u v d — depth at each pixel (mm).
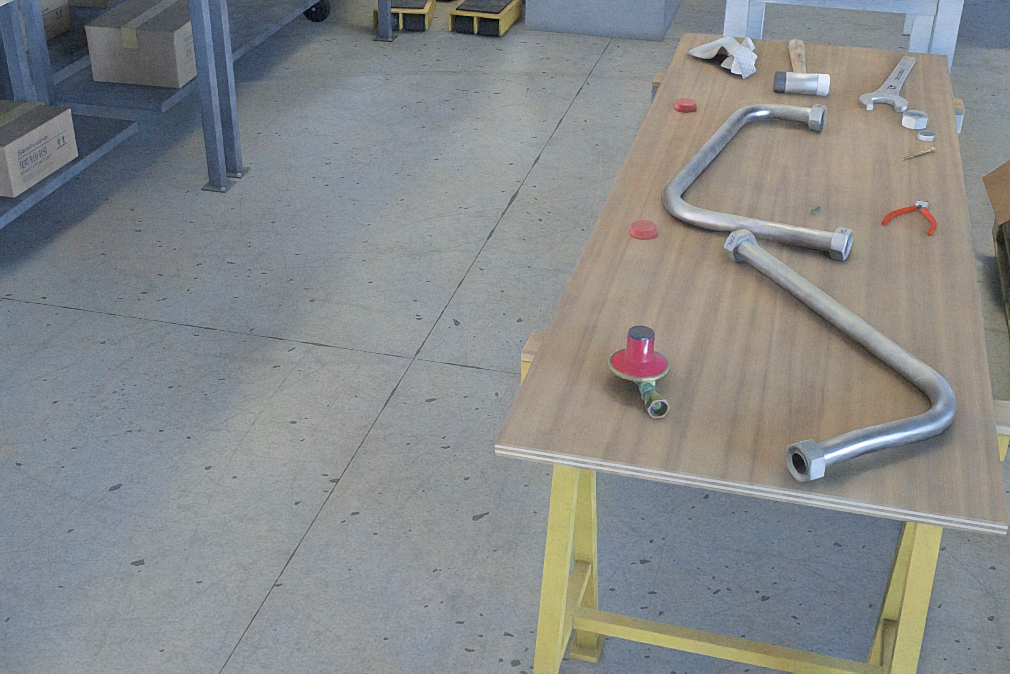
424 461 2616
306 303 3188
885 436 1397
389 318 3127
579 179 3877
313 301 3198
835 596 2277
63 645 2152
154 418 2741
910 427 1414
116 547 2372
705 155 2103
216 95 3665
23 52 3758
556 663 1749
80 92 3945
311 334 3056
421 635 2181
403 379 2887
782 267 1745
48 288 3243
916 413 1495
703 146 2134
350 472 2581
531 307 3182
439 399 2817
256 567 2328
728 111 2359
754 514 2477
